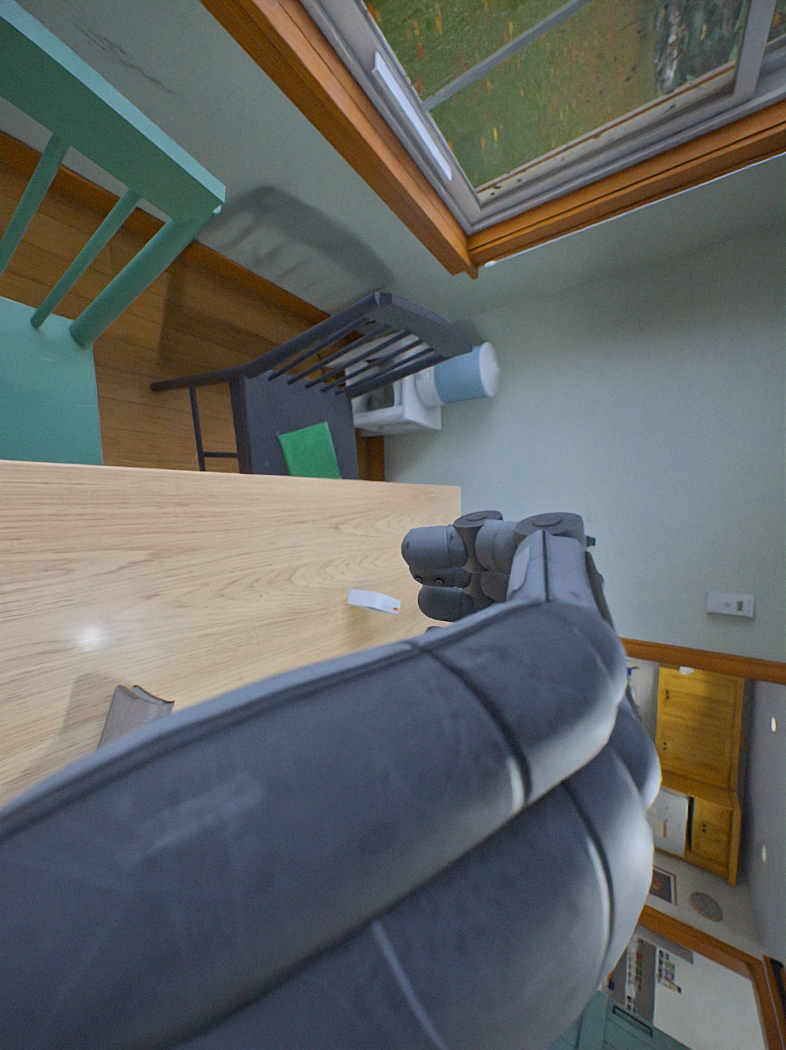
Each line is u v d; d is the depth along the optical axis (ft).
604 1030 8.818
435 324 2.791
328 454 3.860
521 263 4.329
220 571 1.920
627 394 4.604
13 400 1.984
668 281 4.296
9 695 1.310
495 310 5.362
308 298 4.989
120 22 2.139
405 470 6.418
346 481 2.663
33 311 2.032
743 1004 10.620
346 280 4.600
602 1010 9.116
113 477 1.528
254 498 2.063
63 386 2.145
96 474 1.482
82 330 2.105
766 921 13.383
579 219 3.605
